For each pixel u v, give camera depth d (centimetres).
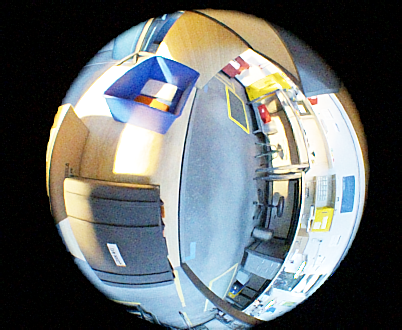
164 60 20.4
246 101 167.7
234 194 96.5
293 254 74.1
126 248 11.4
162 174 36.0
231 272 88.5
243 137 122.5
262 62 85.8
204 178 73.8
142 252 13.8
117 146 24.0
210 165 78.8
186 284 44.5
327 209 45.5
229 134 101.1
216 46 18.3
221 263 77.0
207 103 84.5
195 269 55.8
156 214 19.0
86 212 6.3
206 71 38.9
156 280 12.1
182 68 28.0
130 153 27.8
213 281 64.9
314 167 89.5
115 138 23.1
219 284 70.2
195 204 66.4
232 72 118.3
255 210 131.3
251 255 94.4
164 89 34.9
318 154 81.9
